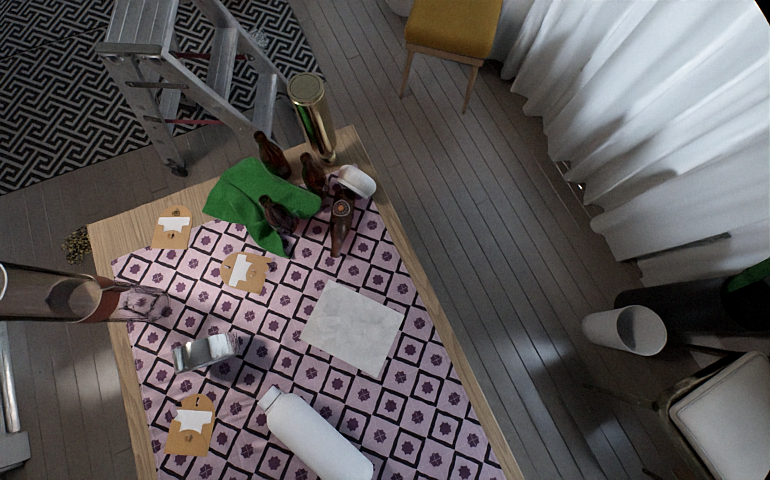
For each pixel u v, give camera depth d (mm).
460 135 1776
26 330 1514
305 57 1917
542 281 1558
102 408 1424
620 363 1457
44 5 2029
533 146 1755
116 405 1426
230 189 850
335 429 669
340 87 1865
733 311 1187
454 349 755
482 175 1710
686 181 1104
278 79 1567
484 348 1478
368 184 771
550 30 1414
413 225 1638
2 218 1662
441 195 1681
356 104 1833
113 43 979
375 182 871
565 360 1461
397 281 798
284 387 735
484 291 1547
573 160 1658
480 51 1396
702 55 1016
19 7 2029
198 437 706
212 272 807
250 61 1464
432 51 1481
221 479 688
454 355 752
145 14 1031
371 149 1755
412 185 1698
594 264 1578
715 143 1071
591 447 1369
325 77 1885
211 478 689
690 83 1014
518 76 1695
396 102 1835
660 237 1286
